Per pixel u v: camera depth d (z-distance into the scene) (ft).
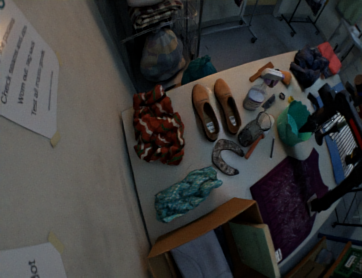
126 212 1.684
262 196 1.958
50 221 0.584
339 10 3.723
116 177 1.727
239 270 1.751
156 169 2.241
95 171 1.277
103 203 1.242
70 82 1.156
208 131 2.100
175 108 2.456
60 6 1.026
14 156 0.447
